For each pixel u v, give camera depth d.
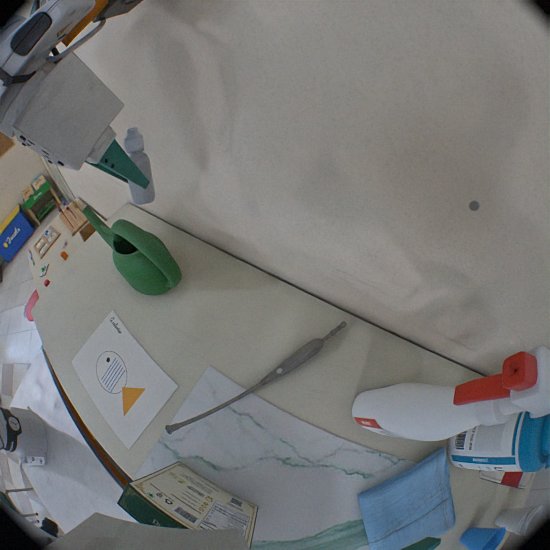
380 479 0.192
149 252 0.266
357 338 0.325
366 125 0.140
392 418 0.158
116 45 0.140
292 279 0.373
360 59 0.101
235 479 0.199
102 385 0.253
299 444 0.233
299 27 0.097
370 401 0.212
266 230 0.309
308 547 0.128
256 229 0.319
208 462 0.211
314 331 0.332
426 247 0.190
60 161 0.086
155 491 0.112
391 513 0.145
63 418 0.269
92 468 0.219
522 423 0.094
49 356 0.257
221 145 0.228
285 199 0.247
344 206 0.212
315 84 0.133
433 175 0.138
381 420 0.173
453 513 0.114
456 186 0.131
